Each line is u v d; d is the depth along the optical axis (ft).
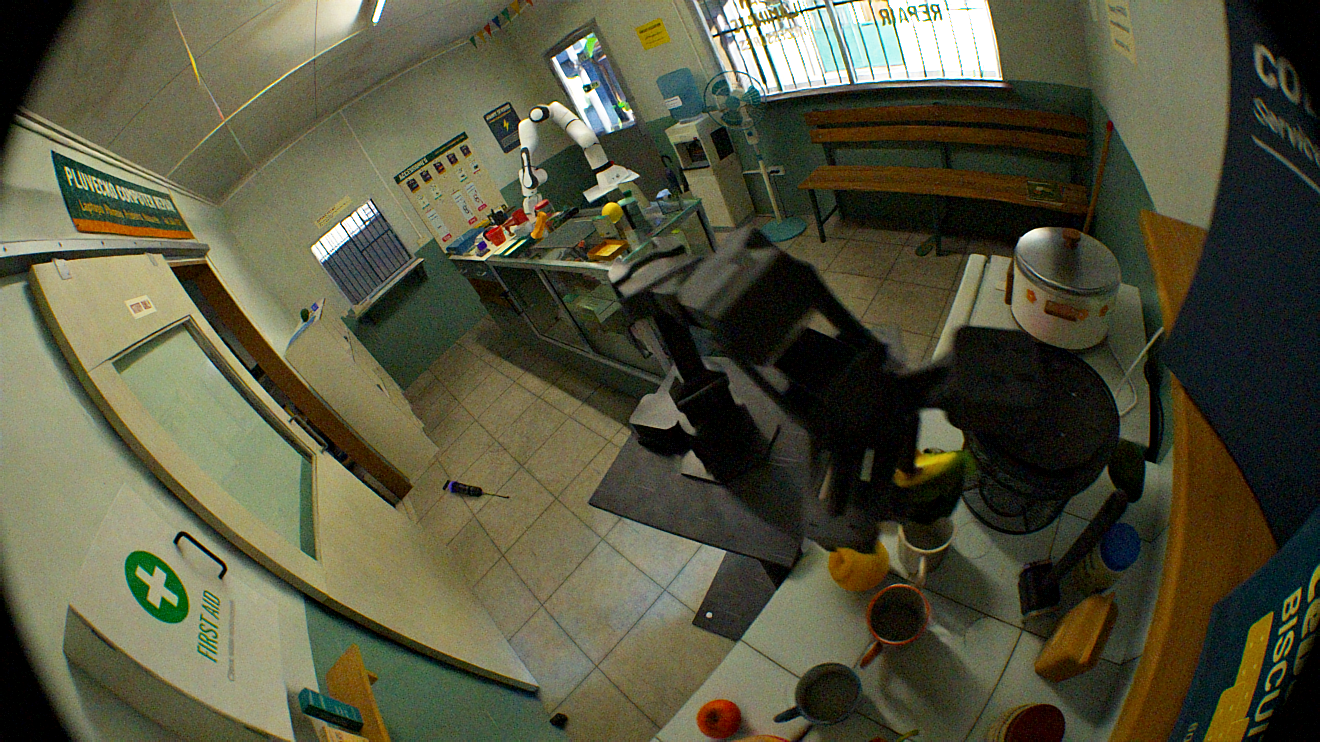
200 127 3.507
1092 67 3.081
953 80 5.591
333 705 1.409
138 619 0.522
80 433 0.750
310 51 4.663
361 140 9.638
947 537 1.628
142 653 0.434
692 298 0.748
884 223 8.757
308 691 1.332
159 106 2.010
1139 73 1.351
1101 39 2.157
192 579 1.030
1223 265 0.272
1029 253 2.030
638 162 13.048
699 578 4.869
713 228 11.453
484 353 11.926
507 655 4.549
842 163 8.556
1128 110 1.928
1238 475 0.248
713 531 2.267
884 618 1.607
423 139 10.982
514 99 12.550
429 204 11.673
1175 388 0.461
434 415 10.557
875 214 8.934
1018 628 1.259
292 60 4.427
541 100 13.215
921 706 1.247
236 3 1.861
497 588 5.802
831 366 0.626
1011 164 5.776
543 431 8.159
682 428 2.545
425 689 2.713
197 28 1.586
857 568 1.631
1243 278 0.225
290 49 4.025
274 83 4.604
